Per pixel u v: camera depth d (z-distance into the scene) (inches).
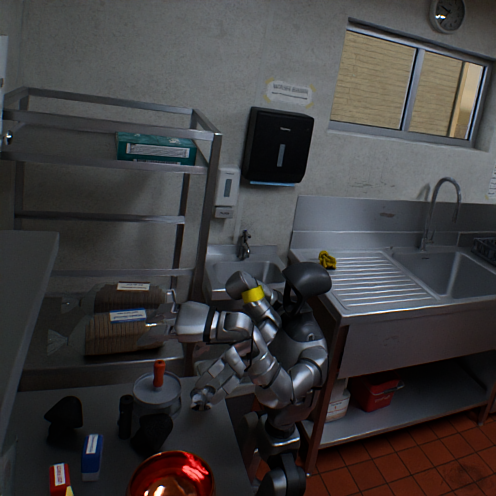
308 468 74.92
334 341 70.90
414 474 80.12
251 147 77.73
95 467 33.19
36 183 67.78
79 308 59.81
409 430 91.68
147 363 51.70
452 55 105.34
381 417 84.01
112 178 72.88
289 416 46.31
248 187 84.21
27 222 68.41
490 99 111.83
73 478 33.26
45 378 75.04
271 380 35.07
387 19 89.00
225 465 38.13
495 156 112.18
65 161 42.86
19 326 17.98
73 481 32.99
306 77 84.20
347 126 97.04
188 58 73.90
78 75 67.06
